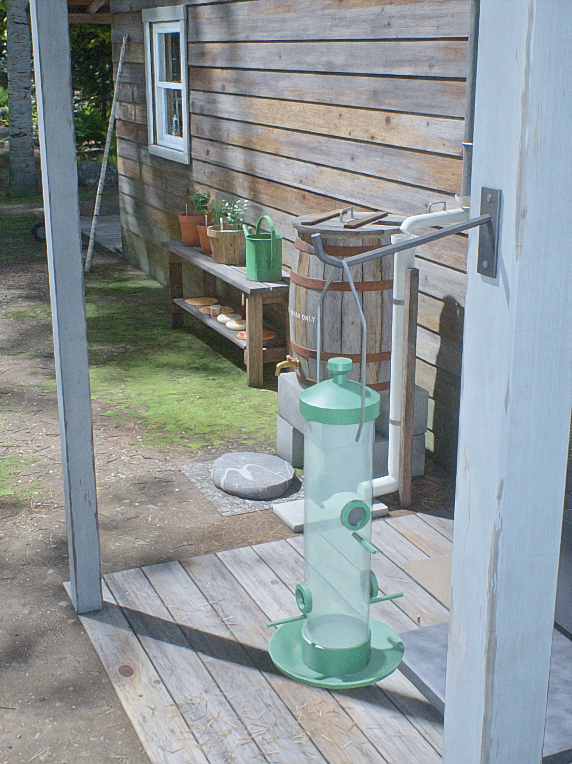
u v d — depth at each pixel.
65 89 3.074
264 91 6.175
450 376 4.686
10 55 12.998
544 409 1.123
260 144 6.327
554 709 1.615
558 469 1.154
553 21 0.996
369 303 4.336
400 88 4.772
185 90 7.385
